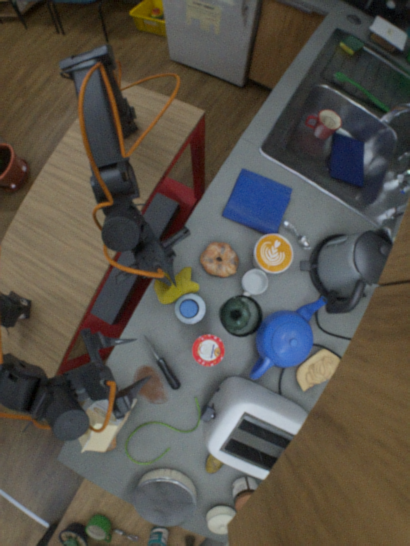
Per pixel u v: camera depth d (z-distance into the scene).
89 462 0.794
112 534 0.925
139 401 0.808
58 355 0.808
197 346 0.710
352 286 0.680
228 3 1.106
